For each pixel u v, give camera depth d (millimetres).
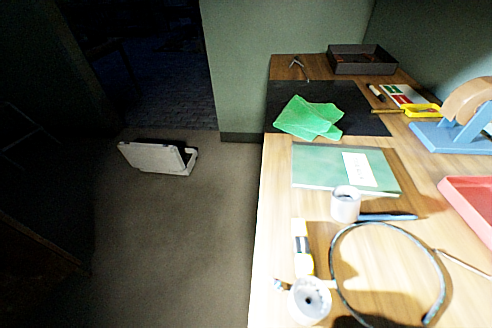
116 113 2232
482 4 552
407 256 317
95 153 2007
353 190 352
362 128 572
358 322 261
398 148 504
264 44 1378
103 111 2031
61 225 1420
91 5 5617
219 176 1690
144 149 1461
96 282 1137
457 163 456
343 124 591
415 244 330
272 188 431
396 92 713
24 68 1739
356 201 328
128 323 993
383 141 527
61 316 1028
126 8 5597
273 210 391
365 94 724
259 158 1829
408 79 799
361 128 572
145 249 1262
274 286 288
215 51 1449
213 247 1250
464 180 398
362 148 489
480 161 457
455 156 473
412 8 835
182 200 1527
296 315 252
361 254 323
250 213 1414
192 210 1456
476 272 294
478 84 422
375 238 341
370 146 493
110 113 2121
